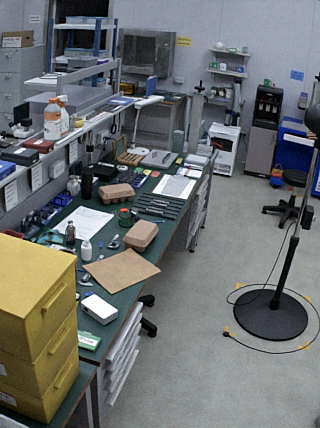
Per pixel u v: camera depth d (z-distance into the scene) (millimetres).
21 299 877
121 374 1639
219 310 2821
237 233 3796
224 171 4982
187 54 5058
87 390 1329
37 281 942
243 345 2517
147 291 2952
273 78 4874
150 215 2298
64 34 6754
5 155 1766
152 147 5668
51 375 1033
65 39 6842
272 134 4761
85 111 2557
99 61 2901
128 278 1772
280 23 4537
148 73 5112
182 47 5035
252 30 4684
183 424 1936
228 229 3848
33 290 911
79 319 1518
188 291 2990
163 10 4879
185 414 2000
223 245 3592
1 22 4959
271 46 4703
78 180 2458
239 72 4768
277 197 4582
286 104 4966
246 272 3254
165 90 5328
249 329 2624
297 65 4707
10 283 921
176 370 2297
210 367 2333
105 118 2525
